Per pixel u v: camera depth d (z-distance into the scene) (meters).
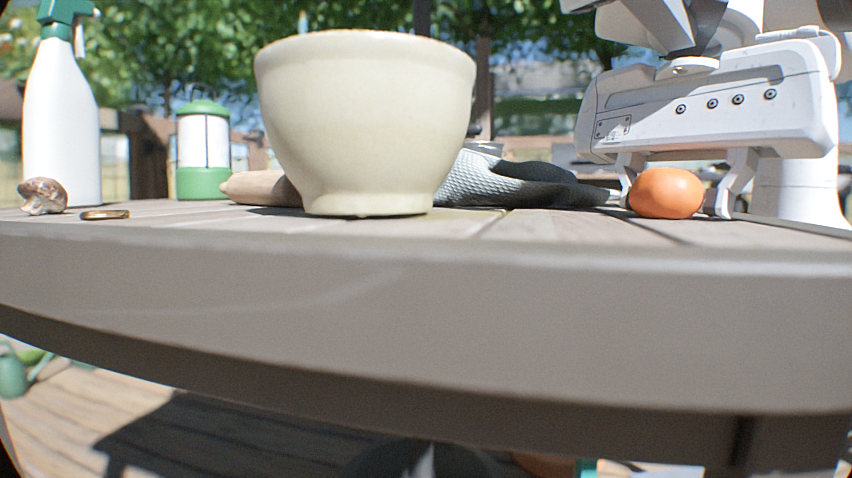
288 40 0.233
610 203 0.593
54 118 0.406
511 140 3.283
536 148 3.240
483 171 0.443
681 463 0.178
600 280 0.126
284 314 0.156
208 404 1.385
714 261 0.118
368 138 0.242
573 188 0.429
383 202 0.268
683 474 0.681
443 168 0.285
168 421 1.257
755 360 0.116
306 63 0.233
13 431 1.040
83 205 0.451
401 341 0.145
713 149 0.295
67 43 0.420
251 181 0.460
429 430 0.209
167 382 0.254
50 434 1.088
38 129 0.394
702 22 0.280
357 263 0.146
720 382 0.119
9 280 0.207
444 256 0.138
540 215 0.326
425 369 0.143
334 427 1.282
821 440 0.149
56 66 0.405
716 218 0.303
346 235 0.178
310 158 0.253
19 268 0.203
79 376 1.506
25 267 0.200
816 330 0.110
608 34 0.347
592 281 0.126
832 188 0.475
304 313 0.154
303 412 0.228
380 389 0.214
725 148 0.277
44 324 0.288
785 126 0.230
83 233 0.186
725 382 0.118
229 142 0.720
